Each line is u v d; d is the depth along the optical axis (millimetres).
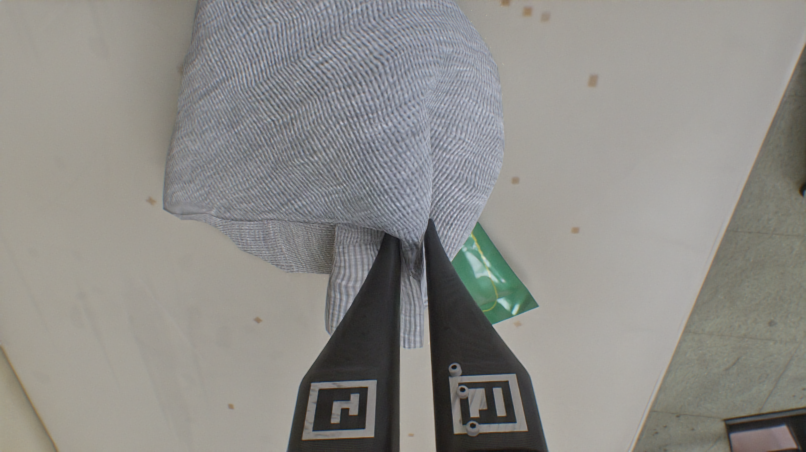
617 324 246
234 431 322
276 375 290
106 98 211
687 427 1603
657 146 198
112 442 342
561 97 192
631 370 260
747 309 1346
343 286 202
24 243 257
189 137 178
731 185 203
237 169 174
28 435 348
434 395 128
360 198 166
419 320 204
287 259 234
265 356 283
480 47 172
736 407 1535
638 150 199
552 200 215
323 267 229
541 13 177
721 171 200
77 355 299
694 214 211
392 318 147
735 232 1232
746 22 172
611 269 230
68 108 215
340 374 128
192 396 308
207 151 176
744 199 1186
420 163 163
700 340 1416
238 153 172
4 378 325
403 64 154
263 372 290
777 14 170
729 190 204
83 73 206
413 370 277
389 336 140
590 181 208
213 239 244
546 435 293
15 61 207
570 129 198
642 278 230
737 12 171
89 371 305
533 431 113
